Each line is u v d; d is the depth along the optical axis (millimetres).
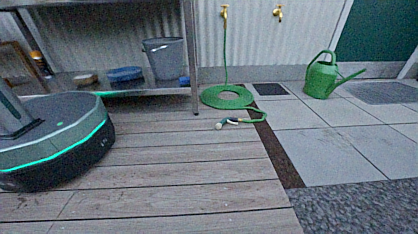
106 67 1461
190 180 696
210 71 1544
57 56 1392
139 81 1119
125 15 1234
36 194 646
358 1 1246
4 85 520
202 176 712
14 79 1471
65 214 578
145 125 1048
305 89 1394
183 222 554
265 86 1540
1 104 512
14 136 547
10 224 549
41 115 678
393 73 1639
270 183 674
